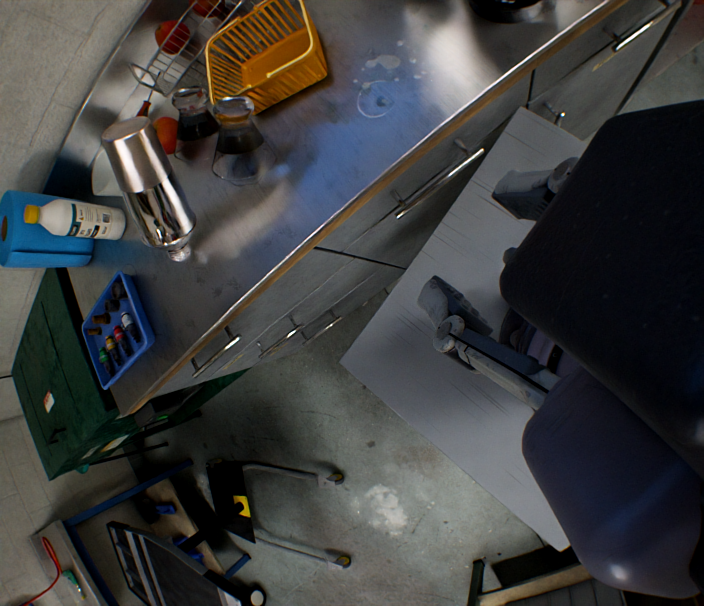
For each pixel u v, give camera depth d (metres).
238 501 1.682
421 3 0.350
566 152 0.414
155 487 1.852
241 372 1.442
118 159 0.362
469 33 0.330
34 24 0.394
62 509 1.604
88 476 1.851
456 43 0.340
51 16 0.402
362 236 0.627
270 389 1.633
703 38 0.526
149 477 2.178
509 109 0.448
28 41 0.413
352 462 1.459
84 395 0.820
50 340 0.909
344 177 0.426
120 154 0.357
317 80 0.426
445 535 1.277
